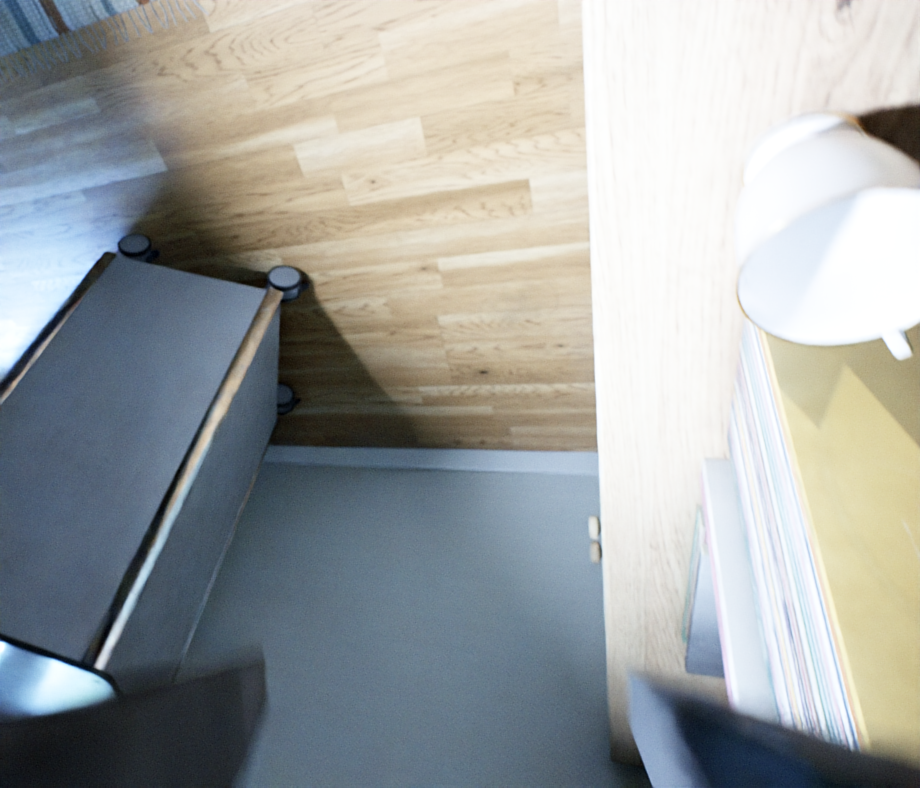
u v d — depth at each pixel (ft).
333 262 4.362
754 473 1.349
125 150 4.211
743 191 1.105
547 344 4.318
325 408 5.521
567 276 3.903
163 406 3.658
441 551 4.816
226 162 4.046
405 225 3.986
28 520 3.174
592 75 1.156
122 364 3.860
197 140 3.994
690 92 1.129
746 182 1.193
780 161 1.027
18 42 3.854
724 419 1.622
